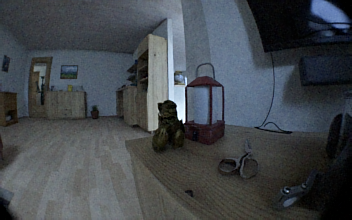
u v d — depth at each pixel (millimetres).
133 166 275
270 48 257
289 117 248
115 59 3783
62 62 2649
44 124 1630
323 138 80
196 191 109
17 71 1238
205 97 284
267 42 262
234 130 351
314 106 158
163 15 2045
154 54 1965
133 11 1831
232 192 93
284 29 195
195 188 115
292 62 231
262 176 101
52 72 2439
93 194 456
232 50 454
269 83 323
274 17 213
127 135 1822
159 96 2008
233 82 463
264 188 77
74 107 2634
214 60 545
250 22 352
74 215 224
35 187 214
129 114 2283
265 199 59
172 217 118
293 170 75
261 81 352
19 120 1235
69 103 2543
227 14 442
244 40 396
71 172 595
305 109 191
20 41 1053
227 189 101
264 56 330
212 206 79
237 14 396
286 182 64
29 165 355
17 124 968
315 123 147
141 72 2410
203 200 91
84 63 3135
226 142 260
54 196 268
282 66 270
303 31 134
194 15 637
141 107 2108
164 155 218
